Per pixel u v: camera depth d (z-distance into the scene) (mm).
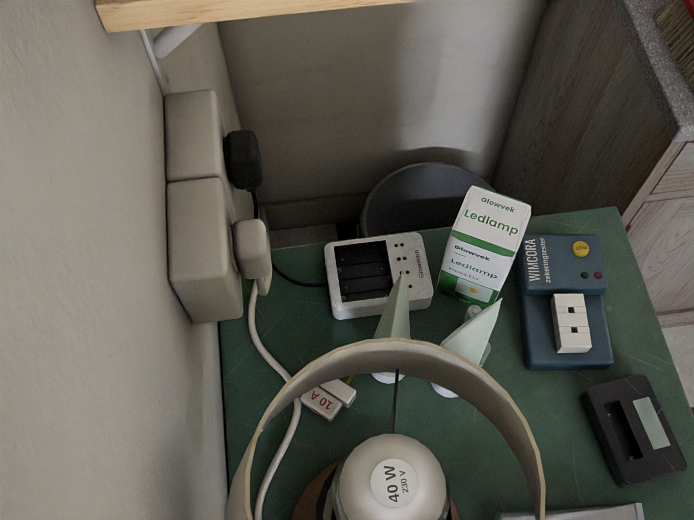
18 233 241
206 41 926
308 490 605
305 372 343
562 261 677
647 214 1009
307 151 1459
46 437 243
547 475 624
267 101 1302
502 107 1421
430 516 327
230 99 1190
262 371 668
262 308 697
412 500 322
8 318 225
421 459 335
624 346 680
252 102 1299
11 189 240
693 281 1303
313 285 702
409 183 1496
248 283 710
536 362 650
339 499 334
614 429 634
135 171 427
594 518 593
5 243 230
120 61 424
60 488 249
